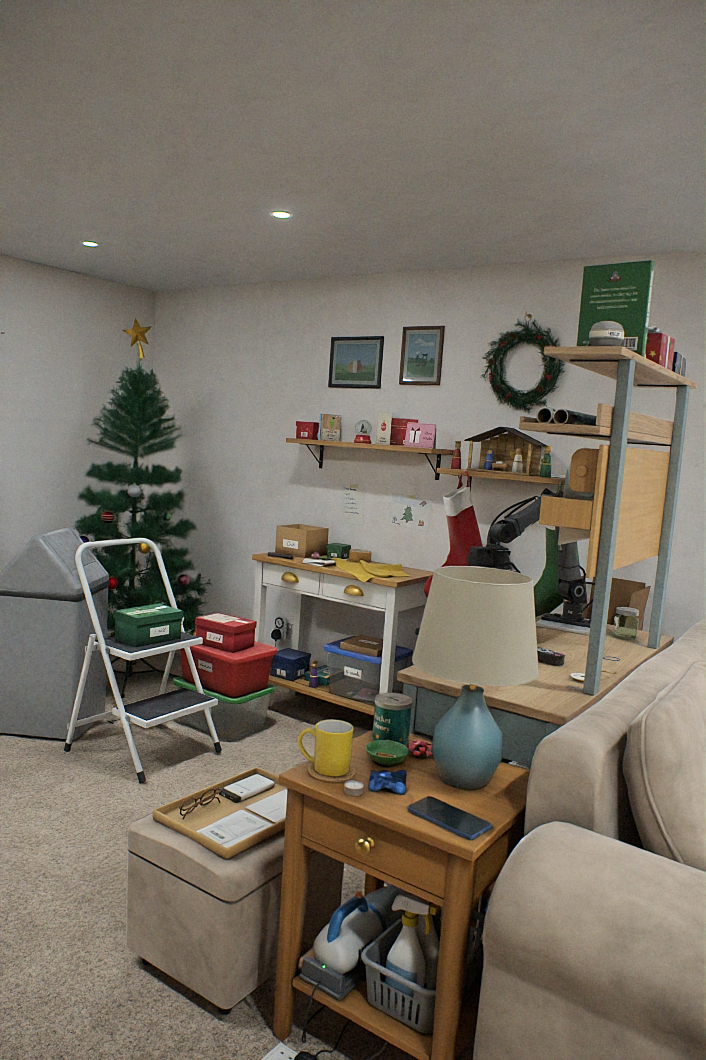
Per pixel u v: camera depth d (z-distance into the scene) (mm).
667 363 2107
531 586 1526
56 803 2632
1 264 3667
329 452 3790
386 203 2495
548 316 3109
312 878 1888
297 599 3869
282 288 3898
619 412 1753
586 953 1168
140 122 1943
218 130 1967
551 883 1231
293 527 3787
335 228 2841
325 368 3773
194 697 3113
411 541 3550
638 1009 1135
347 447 3726
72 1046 1592
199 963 1705
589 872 1226
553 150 1945
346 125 1884
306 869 1621
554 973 1213
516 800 1540
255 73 1634
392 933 1655
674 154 1903
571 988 1204
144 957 1815
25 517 3952
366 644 3414
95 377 4188
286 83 1673
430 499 3477
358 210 2594
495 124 1813
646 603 2912
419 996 1483
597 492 1755
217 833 1782
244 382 4087
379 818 1445
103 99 1812
